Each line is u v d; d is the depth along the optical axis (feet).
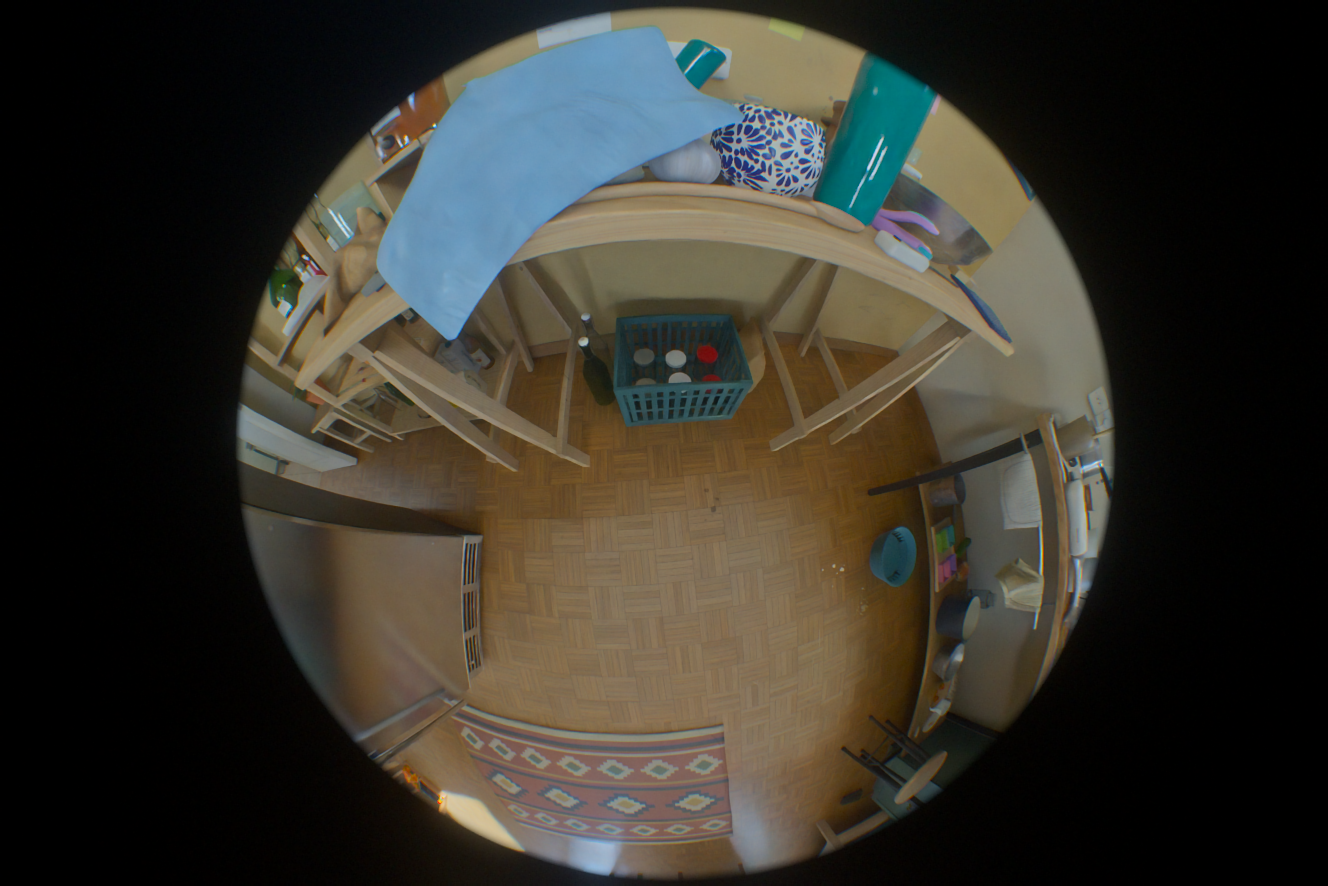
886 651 1.893
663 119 0.215
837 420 3.063
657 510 2.553
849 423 2.396
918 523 2.573
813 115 0.524
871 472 2.822
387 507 1.646
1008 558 1.121
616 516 2.506
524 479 2.566
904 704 1.396
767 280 2.368
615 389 2.051
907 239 0.439
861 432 3.028
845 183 0.337
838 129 0.206
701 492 2.642
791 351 3.431
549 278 2.036
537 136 0.169
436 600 1.257
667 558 2.387
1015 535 1.094
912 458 2.947
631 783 1.125
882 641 1.964
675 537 2.466
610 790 1.012
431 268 0.273
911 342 3.088
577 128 0.184
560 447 2.053
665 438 2.831
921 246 0.411
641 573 2.317
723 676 1.919
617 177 0.400
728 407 2.632
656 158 0.320
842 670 1.862
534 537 2.354
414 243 0.212
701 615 2.186
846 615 2.155
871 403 1.927
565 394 2.234
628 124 0.206
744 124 0.235
